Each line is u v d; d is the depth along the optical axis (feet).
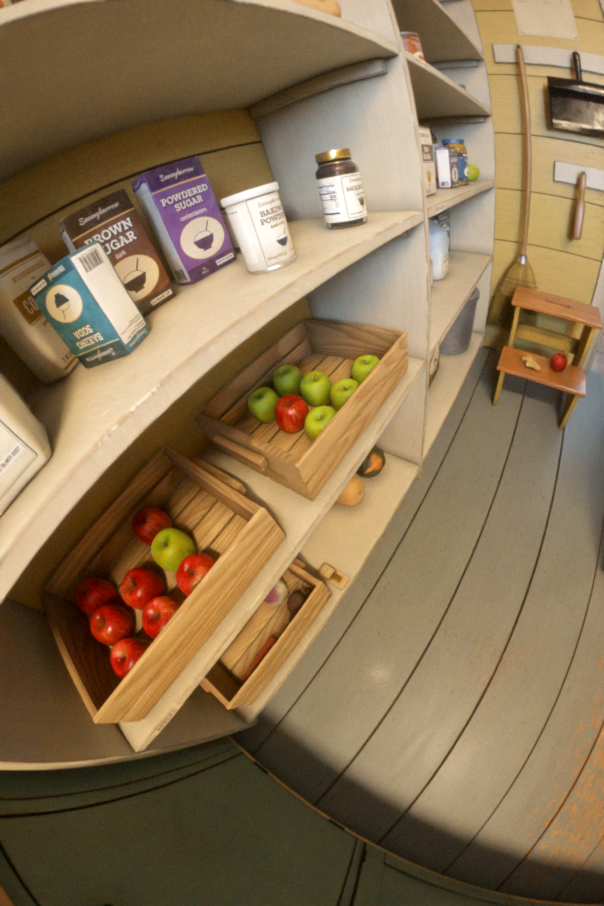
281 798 1.525
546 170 2.243
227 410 2.203
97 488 1.659
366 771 1.898
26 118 0.314
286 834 1.107
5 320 0.739
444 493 3.518
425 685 2.303
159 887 0.353
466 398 4.380
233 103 1.093
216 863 0.646
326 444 1.616
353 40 0.532
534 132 1.915
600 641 1.941
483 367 4.733
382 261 1.878
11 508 0.548
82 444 0.611
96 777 0.797
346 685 2.481
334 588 2.835
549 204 2.590
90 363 0.931
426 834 1.335
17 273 0.698
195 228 1.133
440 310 2.791
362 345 2.293
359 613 2.915
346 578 2.852
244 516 1.636
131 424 0.650
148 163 1.088
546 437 3.575
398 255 1.772
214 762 1.586
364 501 3.365
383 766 1.898
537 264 3.381
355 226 1.336
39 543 0.524
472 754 1.756
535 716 1.777
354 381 1.973
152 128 0.970
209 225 1.176
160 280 1.127
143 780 0.998
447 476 3.650
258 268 1.042
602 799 0.887
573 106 1.236
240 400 2.246
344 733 2.182
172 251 1.144
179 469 2.002
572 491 3.011
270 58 0.624
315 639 2.841
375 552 3.292
